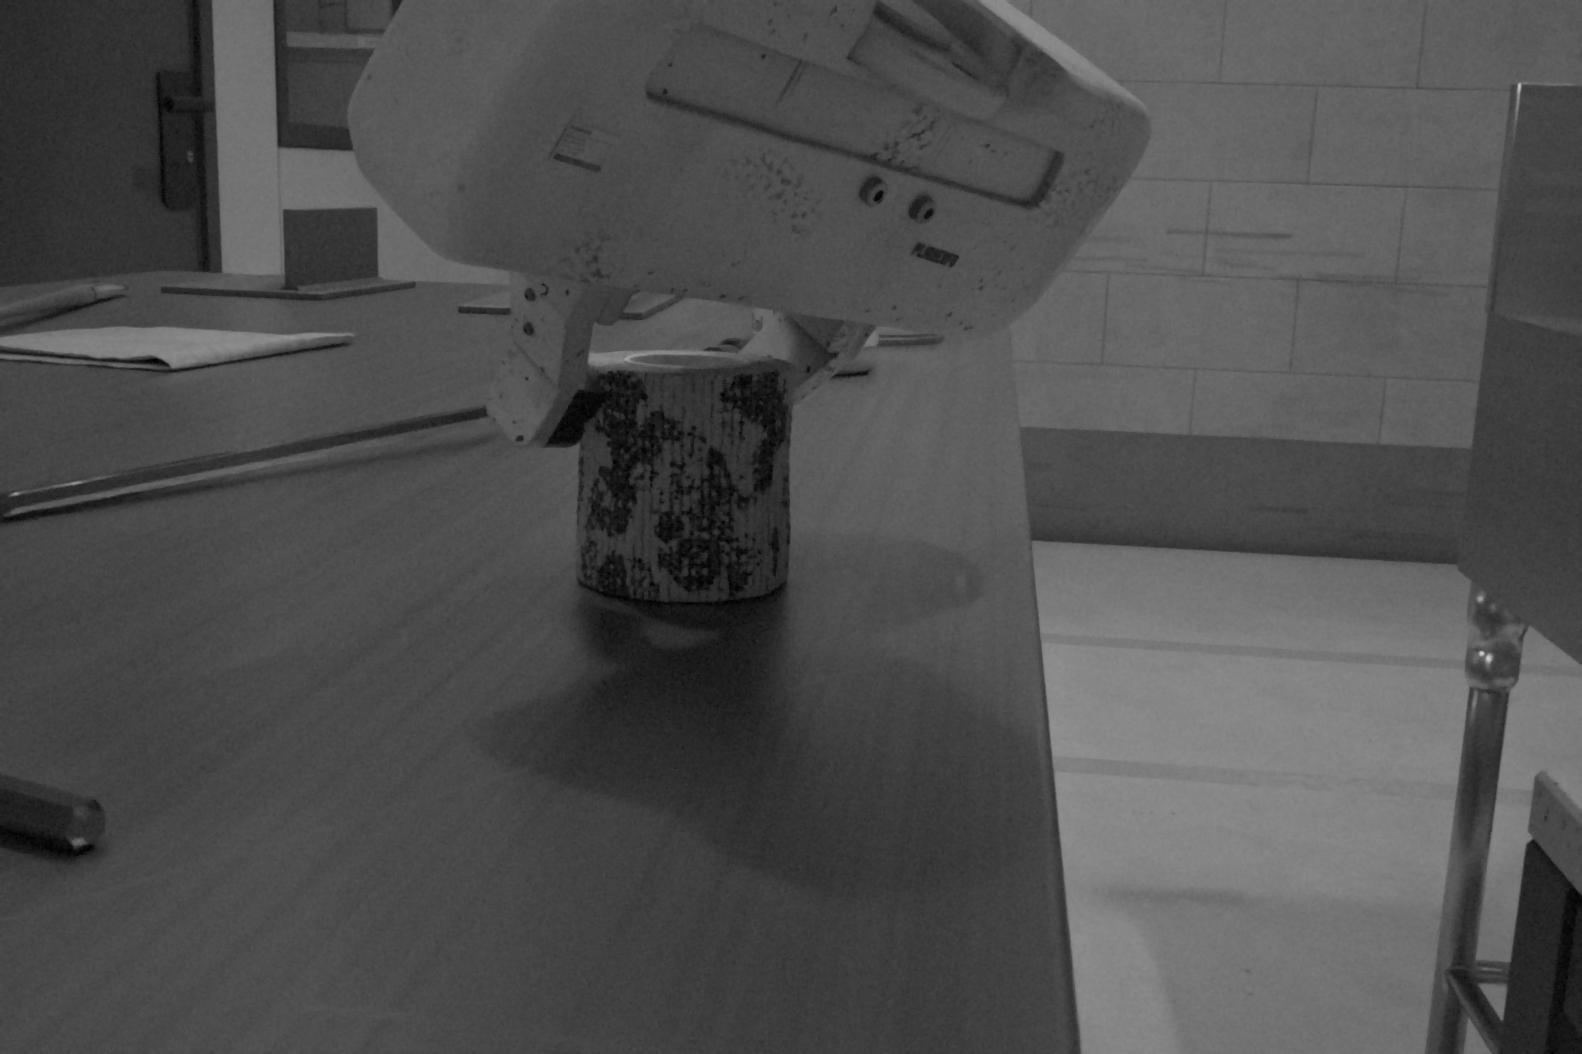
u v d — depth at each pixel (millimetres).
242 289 1145
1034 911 214
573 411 353
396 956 197
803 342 408
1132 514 4628
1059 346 4561
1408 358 4452
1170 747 2977
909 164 360
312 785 250
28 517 428
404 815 239
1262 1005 2041
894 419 655
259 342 788
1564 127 1570
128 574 373
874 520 459
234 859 222
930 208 367
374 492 475
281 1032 179
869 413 670
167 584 365
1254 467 4560
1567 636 1388
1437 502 4518
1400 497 4527
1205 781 2809
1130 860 2470
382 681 301
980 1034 183
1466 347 4428
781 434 370
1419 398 4470
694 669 315
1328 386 4493
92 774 251
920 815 246
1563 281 1598
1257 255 4448
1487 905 2352
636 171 301
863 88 332
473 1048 177
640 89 288
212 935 200
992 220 393
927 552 421
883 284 380
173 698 288
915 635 343
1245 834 2584
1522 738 3090
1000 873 226
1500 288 1606
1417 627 3866
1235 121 4386
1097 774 2826
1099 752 2938
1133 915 2283
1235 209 4431
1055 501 4647
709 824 240
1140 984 2085
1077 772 2832
